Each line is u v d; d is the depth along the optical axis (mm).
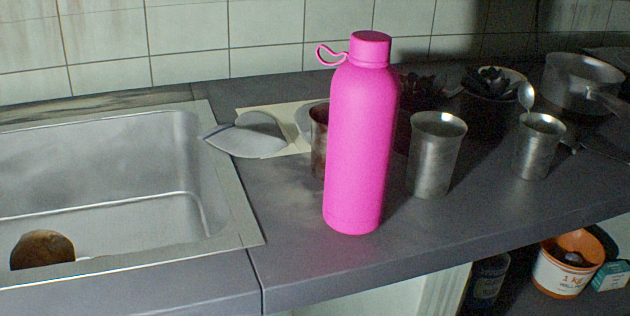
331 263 507
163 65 876
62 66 810
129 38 829
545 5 1106
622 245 1174
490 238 559
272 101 849
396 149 711
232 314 474
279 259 509
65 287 455
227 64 918
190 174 856
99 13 789
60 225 779
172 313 446
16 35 755
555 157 721
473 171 676
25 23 751
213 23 869
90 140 774
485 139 753
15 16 739
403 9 986
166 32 847
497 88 706
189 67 895
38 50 781
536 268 1120
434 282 632
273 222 562
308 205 593
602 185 656
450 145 569
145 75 873
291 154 696
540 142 625
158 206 840
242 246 520
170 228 791
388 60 464
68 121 752
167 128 813
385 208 594
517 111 863
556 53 908
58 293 447
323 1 919
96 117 767
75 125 754
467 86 788
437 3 1005
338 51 985
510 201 615
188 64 892
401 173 664
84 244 743
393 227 563
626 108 630
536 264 1120
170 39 856
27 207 786
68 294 447
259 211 579
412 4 986
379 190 520
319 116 641
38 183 774
